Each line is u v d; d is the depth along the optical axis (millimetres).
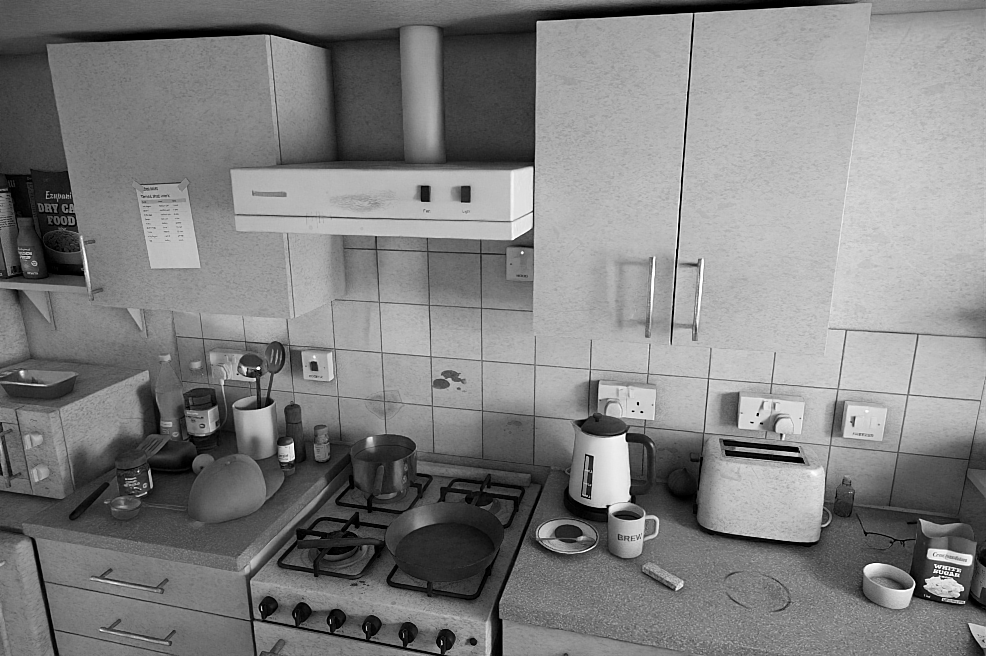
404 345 1937
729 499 1546
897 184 1517
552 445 1896
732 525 1559
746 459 1544
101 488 1745
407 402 1983
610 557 1507
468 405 1932
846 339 1623
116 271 1767
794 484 1502
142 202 1690
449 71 1709
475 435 1952
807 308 1348
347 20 1456
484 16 1417
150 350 2187
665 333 1434
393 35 1668
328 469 1917
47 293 2228
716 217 1348
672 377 1757
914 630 1283
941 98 1454
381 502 1835
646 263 1407
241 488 1676
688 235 1371
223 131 1583
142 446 1908
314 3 1275
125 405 2035
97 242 1759
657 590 1396
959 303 1546
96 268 1781
